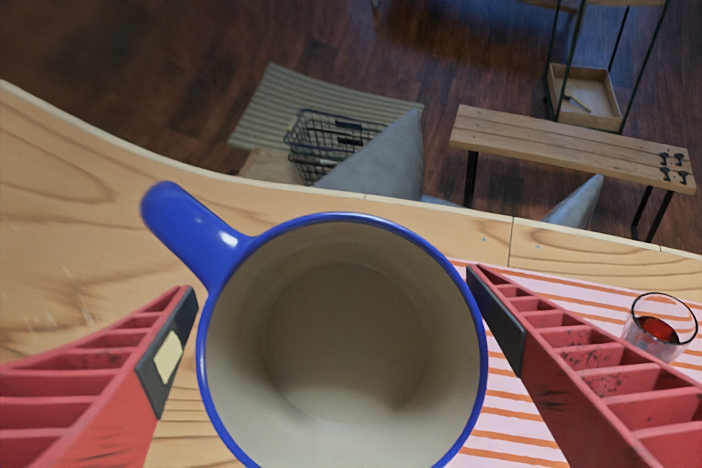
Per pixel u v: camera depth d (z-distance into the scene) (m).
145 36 2.672
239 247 0.124
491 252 0.756
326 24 3.153
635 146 2.077
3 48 2.373
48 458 0.066
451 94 3.017
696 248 2.499
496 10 3.635
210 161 2.362
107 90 2.431
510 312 0.120
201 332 0.117
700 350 0.708
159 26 2.735
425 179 2.493
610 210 2.561
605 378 0.095
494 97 3.068
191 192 0.747
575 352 0.102
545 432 0.602
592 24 3.731
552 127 2.065
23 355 0.565
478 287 0.141
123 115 2.384
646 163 2.013
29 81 2.328
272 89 2.731
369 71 3.016
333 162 1.977
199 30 2.814
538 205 2.494
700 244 2.524
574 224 1.263
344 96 2.822
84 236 0.667
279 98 2.705
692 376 0.680
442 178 2.515
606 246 0.802
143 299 0.629
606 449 0.082
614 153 2.019
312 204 0.766
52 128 0.750
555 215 1.297
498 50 3.395
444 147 2.679
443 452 0.148
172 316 0.113
